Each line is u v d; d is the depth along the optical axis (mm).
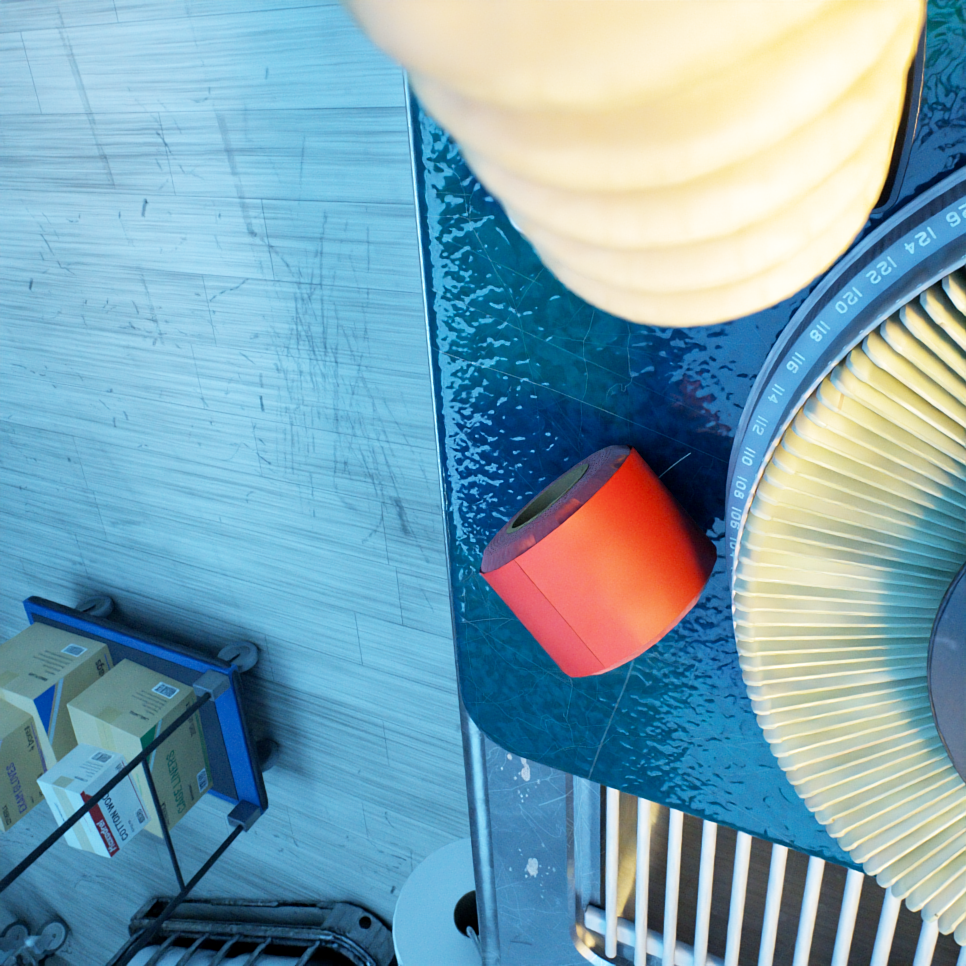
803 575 214
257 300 1603
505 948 484
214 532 1950
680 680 312
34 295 1897
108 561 2201
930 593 206
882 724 222
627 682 324
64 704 1964
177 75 1476
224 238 1578
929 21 200
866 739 225
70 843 1910
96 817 1820
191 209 1586
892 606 212
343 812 2180
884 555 203
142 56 1493
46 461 2143
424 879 778
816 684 224
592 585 235
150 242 1668
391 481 1636
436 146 269
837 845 310
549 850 431
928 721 219
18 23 1593
